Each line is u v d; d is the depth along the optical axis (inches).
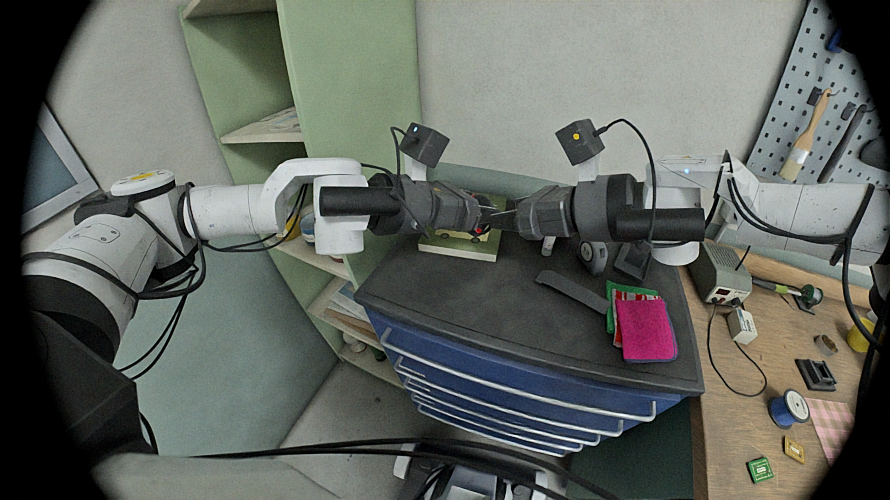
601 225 11.29
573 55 18.72
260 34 19.72
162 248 7.66
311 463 33.39
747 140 15.23
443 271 21.06
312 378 43.30
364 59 17.28
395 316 18.32
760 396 10.98
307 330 41.03
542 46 19.25
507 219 14.97
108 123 10.13
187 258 8.99
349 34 14.92
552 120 23.27
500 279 20.28
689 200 8.42
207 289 22.81
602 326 16.40
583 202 11.67
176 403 18.06
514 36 19.55
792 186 5.01
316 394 44.42
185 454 17.88
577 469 28.69
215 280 23.80
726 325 16.53
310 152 15.87
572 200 12.87
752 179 6.10
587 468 25.97
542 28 18.20
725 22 11.05
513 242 23.65
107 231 4.50
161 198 7.26
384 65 19.65
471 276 20.60
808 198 4.38
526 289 19.42
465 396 19.69
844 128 8.85
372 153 22.00
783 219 5.10
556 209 12.66
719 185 6.84
